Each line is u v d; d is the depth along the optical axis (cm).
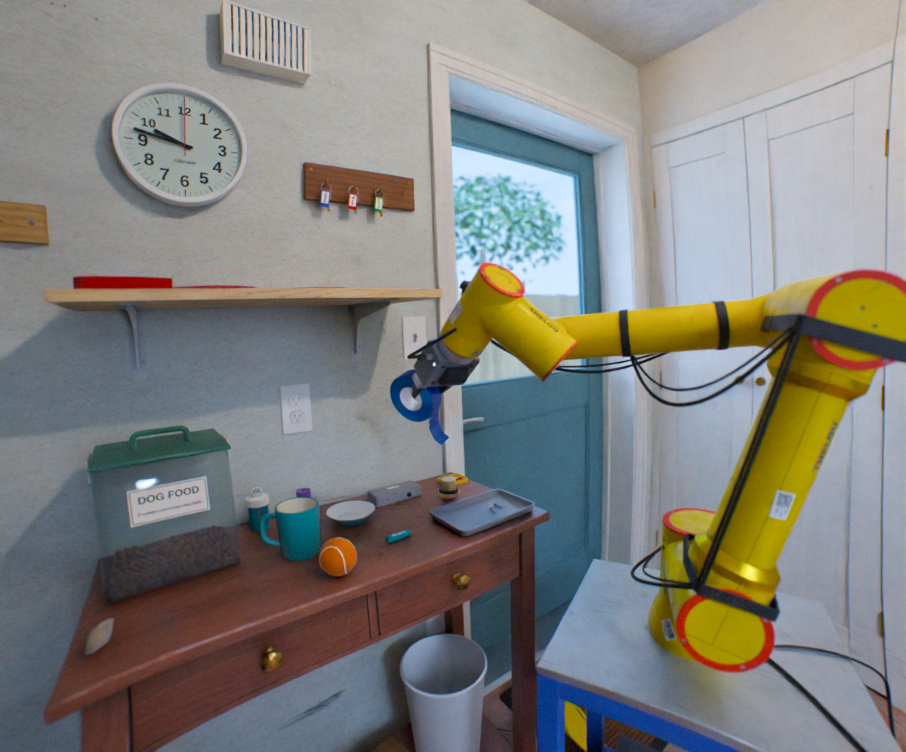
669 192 179.3
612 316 71.0
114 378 79.9
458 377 75.6
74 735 77.2
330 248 106.0
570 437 185.6
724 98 157.7
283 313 99.7
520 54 142.5
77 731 77.4
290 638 64.9
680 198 176.5
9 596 71.6
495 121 156.1
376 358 113.9
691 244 174.5
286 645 64.5
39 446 73.2
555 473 180.6
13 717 72.8
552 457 179.2
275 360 98.8
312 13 100.7
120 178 79.5
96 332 78.0
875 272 44.4
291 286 100.7
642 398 185.3
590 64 165.4
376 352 113.9
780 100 141.6
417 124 119.4
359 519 89.7
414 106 118.7
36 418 72.9
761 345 64.1
